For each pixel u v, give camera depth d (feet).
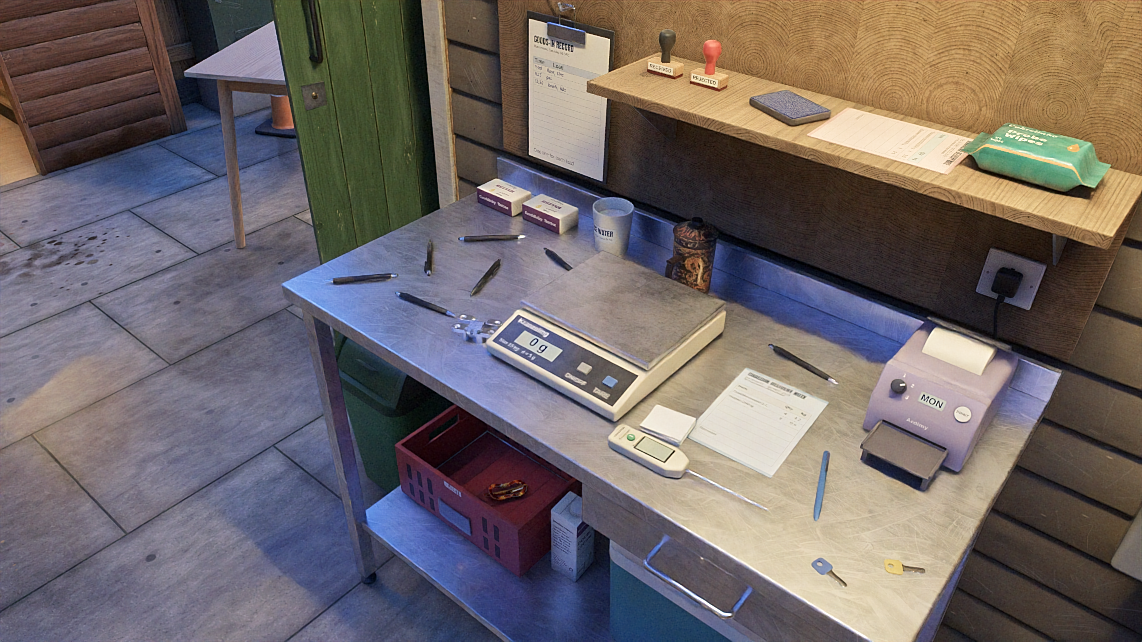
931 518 3.772
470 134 6.821
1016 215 3.507
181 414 8.666
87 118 13.398
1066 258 4.131
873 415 4.148
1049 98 3.871
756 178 5.093
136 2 13.302
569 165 5.963
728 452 4.097
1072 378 4.495
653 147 5.504
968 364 4.046
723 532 3.692
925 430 3.990
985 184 3.675
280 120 14.618
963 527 3.731
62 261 11.111
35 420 8.567
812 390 4.499
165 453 8.199
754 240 5.305
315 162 6.921
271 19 15.086
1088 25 3.648
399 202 7.711
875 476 3.982
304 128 6.720
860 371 4.638
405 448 6.452
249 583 6.964
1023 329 4.429
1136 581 4.788
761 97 4.404
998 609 5.475
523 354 4.557
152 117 14.221
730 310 5.114
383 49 6.921
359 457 8.183
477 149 6.853
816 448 4.133
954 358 4.081
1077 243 4.068
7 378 9.111
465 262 5.541
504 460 7.084
